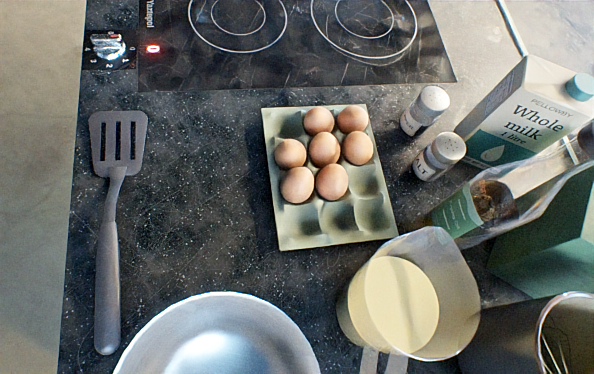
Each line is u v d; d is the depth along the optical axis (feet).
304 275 1.720
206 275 1.659
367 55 2.281
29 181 4.635
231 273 1.678
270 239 1.762
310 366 1.344
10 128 4.860
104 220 1.585
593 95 1.531
